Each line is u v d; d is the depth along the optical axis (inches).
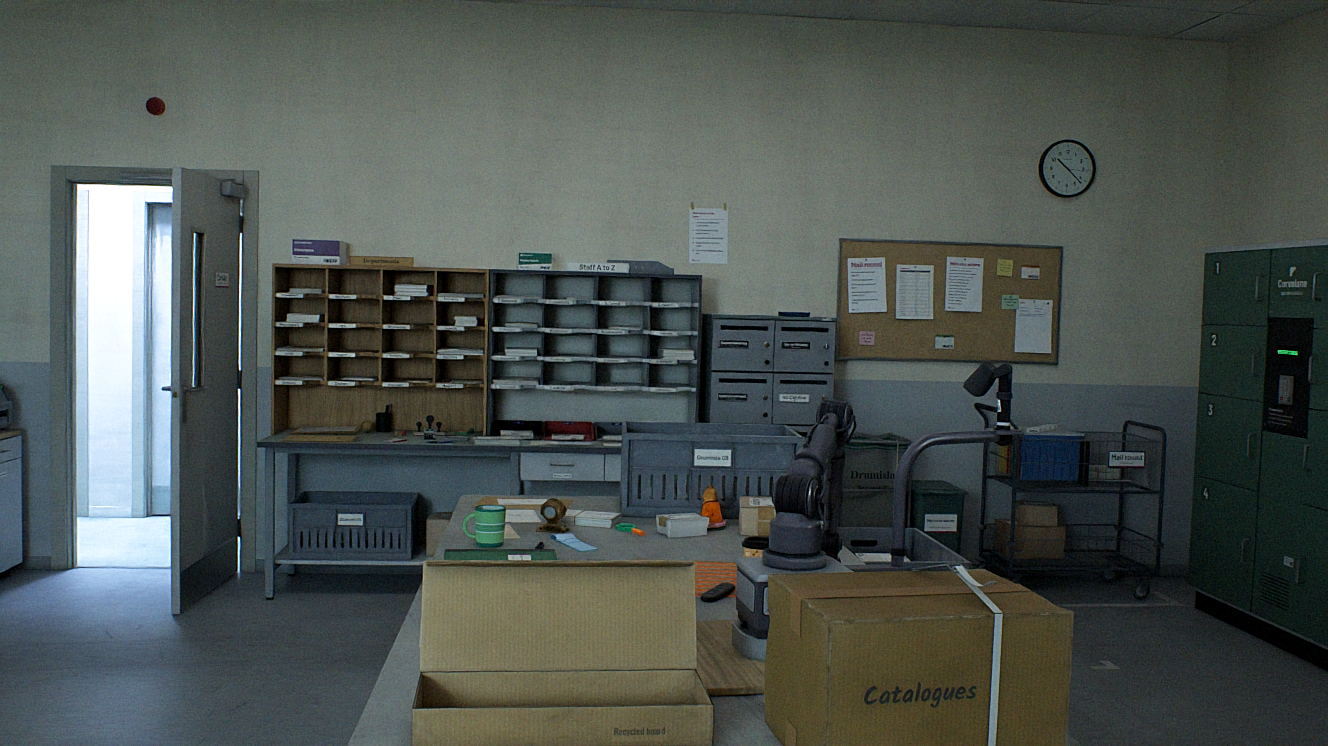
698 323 241.59
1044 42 259.23
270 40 244.63
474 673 80.94
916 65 256.98
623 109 251.92
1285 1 226.08
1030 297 261.59
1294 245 206.86
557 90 250.47
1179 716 174.04
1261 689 187.22
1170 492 267.69
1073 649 208.54
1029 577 265.08
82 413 302.59
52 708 164.35
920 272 258.97
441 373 250.69
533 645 81.89
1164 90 262.29
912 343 259.78
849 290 257.75
